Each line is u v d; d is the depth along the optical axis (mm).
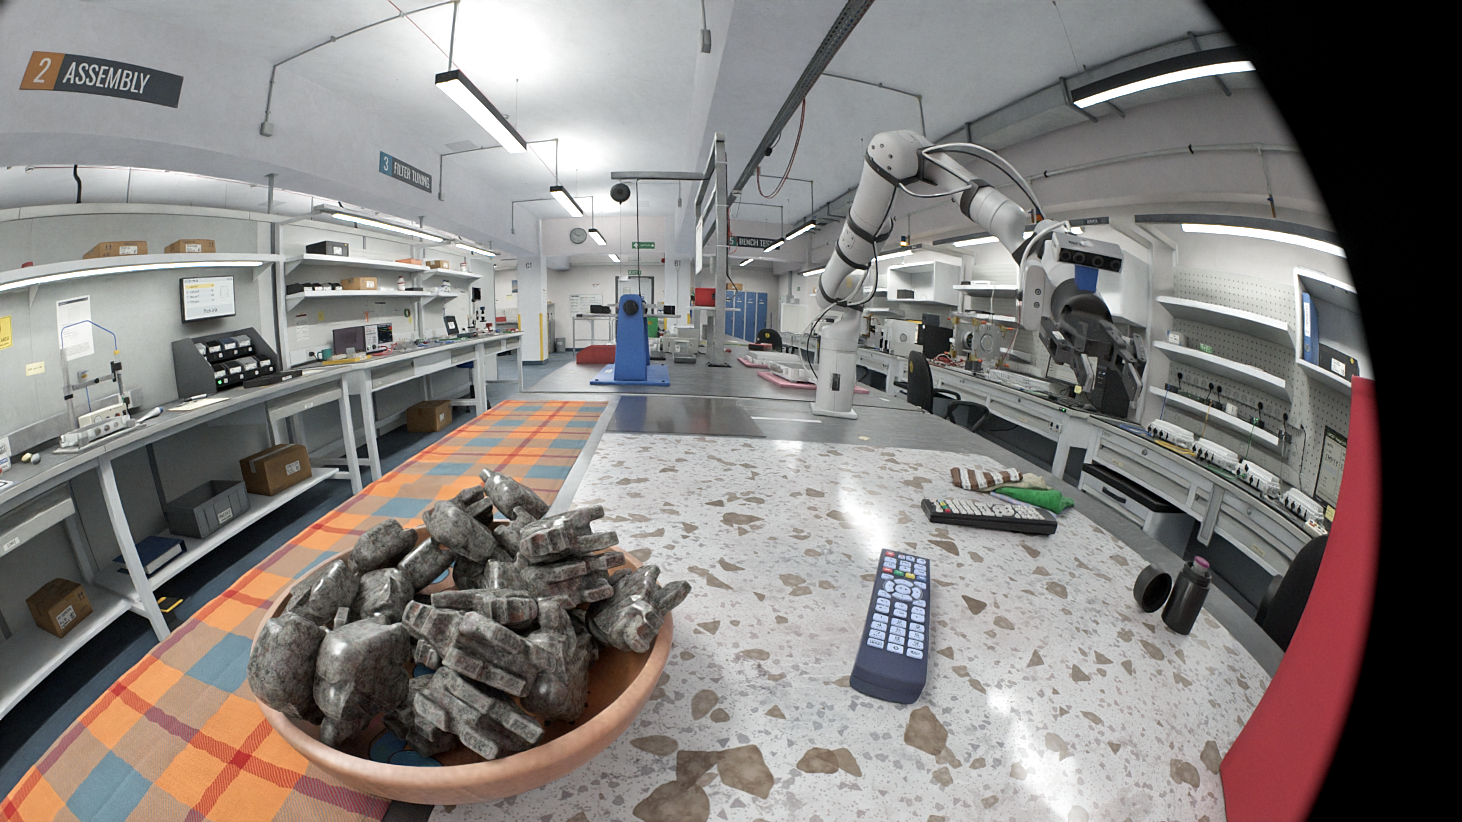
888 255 4450
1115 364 281
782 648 306
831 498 563
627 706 188
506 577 261
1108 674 210
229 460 2447
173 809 146
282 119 2072
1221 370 861
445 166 4575
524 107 3390
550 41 2256
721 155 1632
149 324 1665
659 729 245
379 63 2202
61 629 968
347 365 2589
